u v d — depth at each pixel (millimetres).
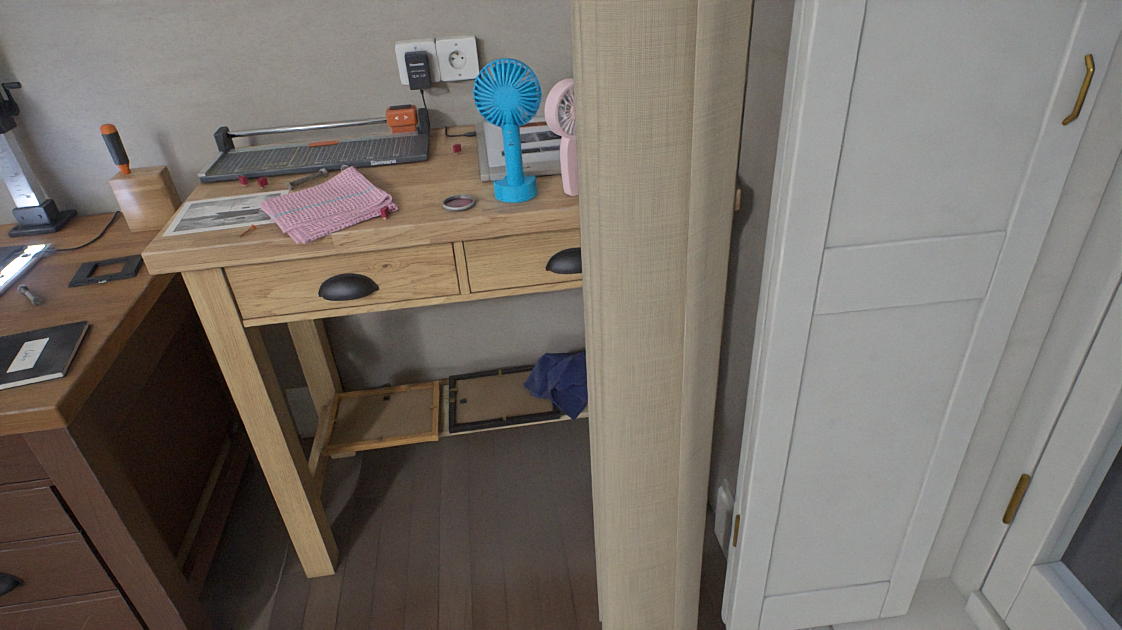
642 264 681
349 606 1490
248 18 1382
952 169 652
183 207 1205
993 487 980
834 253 684
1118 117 701
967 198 671
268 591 1533
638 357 742
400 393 1759
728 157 655
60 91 1406
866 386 793
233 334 1195
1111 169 734
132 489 1153
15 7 1317
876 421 825
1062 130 637
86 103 1425
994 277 721
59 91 1405
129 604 1236
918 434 846
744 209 1211
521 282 1227
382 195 1137
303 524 1464
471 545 1609
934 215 678
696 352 747
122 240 1390
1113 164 731
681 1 558
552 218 1122
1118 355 754
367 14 1409
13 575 1153
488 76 1036
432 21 1433
